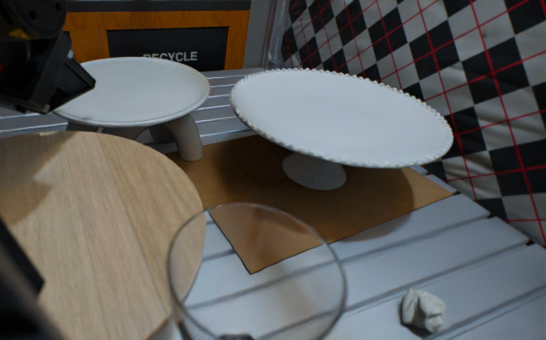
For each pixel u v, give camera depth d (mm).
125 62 597
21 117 723
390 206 542
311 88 636
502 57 501
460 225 534
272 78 639
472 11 527
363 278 429
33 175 334
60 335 80
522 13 470
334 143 481
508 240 500
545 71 458
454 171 594
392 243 482
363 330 372
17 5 194
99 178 337
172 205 311
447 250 477
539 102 469
